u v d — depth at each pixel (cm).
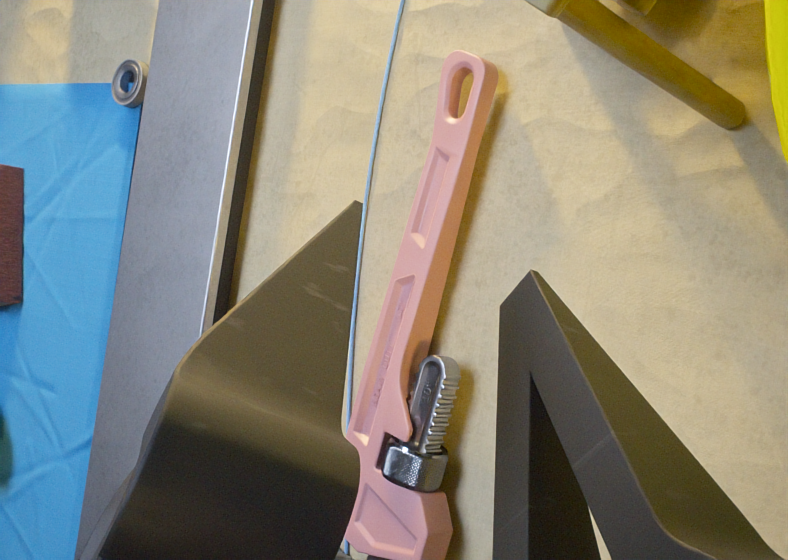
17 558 62.6
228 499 7.6
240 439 7.9
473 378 41.4
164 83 53.5
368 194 45.9
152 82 54.3
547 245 39.5
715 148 35.3
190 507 7.5
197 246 50.7
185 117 52.1
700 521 11.4
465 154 40.6
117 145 58.9
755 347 33.8
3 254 63.7
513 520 13.8
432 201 41.7
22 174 65.5
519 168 40.7
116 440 53.9
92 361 58.9
